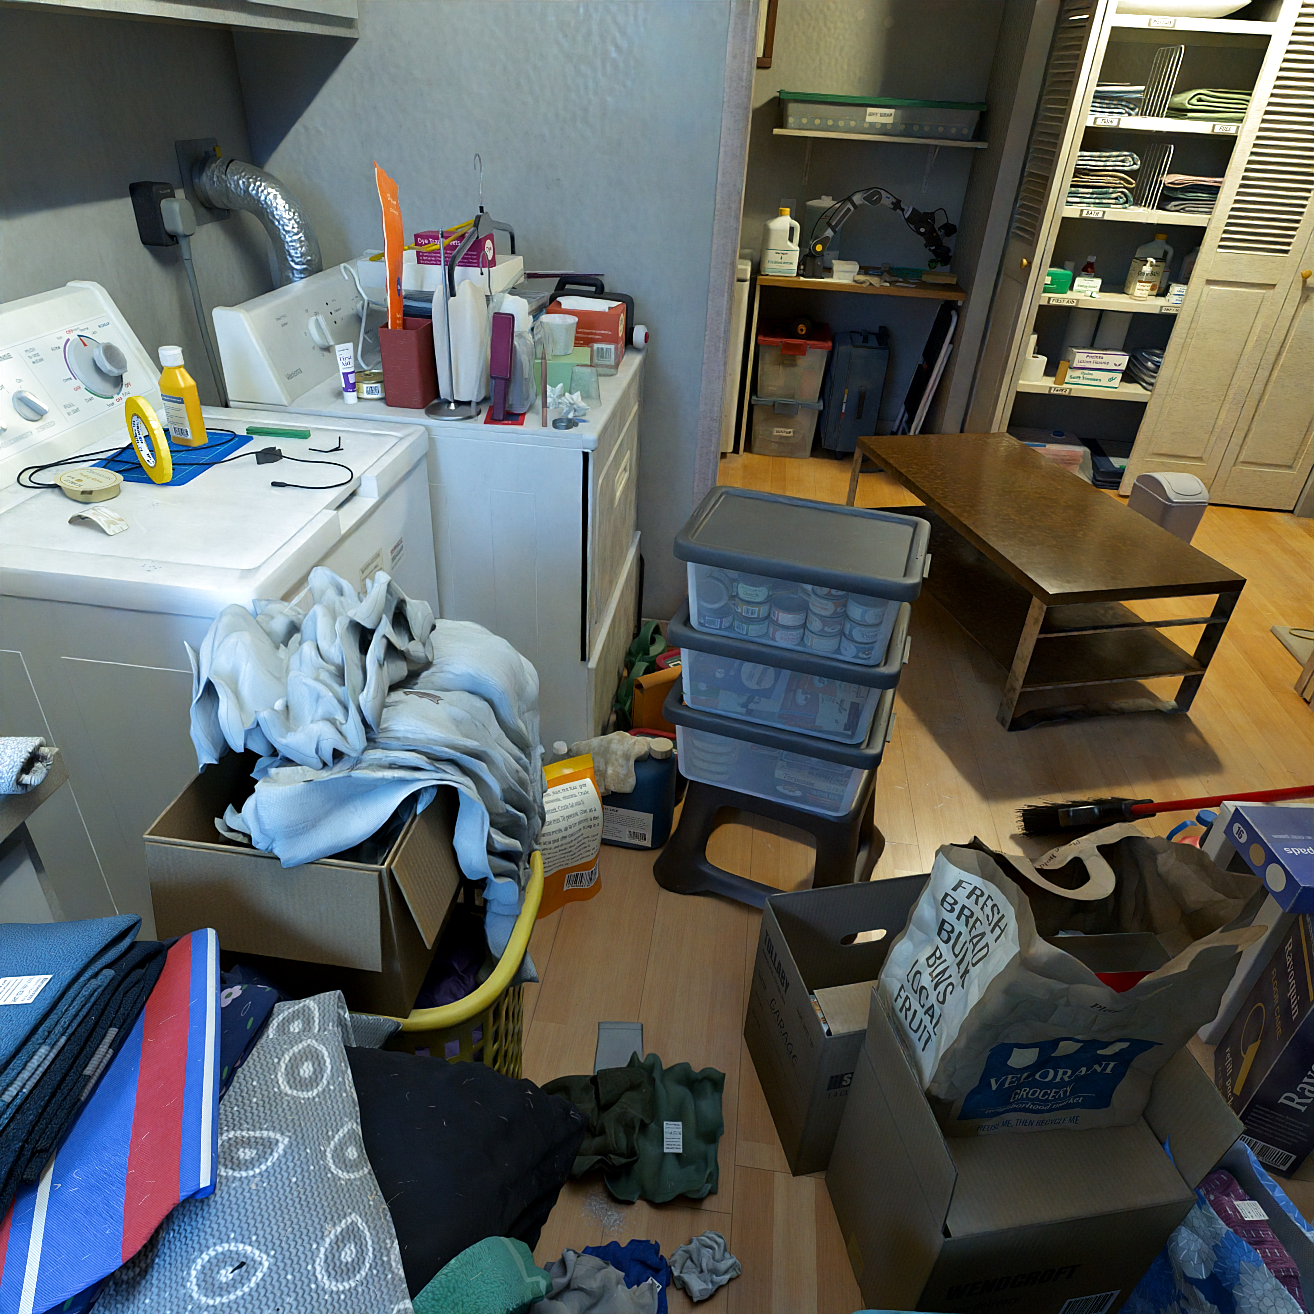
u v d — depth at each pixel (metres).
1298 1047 1.405
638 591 2.795
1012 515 2.755
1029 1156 1.164
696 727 1.758
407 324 1.819
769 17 3.854
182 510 1.363
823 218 4.061
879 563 1.567
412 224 2.322
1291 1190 1.516
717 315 2.334
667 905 1.969
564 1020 1.717
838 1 3.812
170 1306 0.679
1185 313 3.732
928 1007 1.133
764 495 1.780
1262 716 2.707
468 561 1.910
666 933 1.905
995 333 3.764
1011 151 3.488
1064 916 1.198
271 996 0.876
